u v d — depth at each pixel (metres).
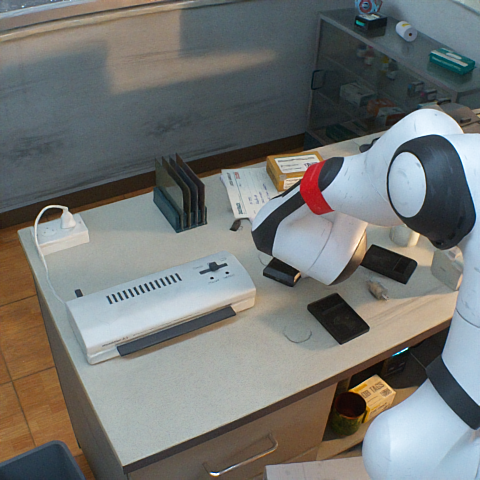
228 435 1.073
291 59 3.099
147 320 1.119
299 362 1.139
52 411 2.037
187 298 1.160
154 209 1.482
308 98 3.315
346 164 0.837
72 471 1.630
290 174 1.531
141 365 1.113
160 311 1.134
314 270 0.993
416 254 1.401
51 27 2.332
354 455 1.861
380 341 1.188
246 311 1.236
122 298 1.144
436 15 2.614
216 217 1.470
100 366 1.104
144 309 1.128
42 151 2.684
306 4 2.938
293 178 1.534
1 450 1.890
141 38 2.611
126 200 1.505
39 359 2.213
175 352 1.143
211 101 3.006
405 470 0.653
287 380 1.105
